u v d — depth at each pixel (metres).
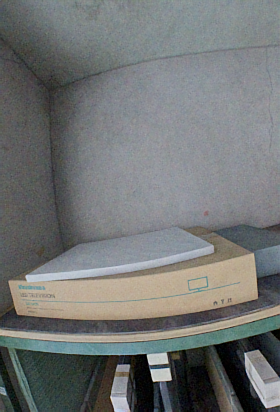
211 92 0.742
